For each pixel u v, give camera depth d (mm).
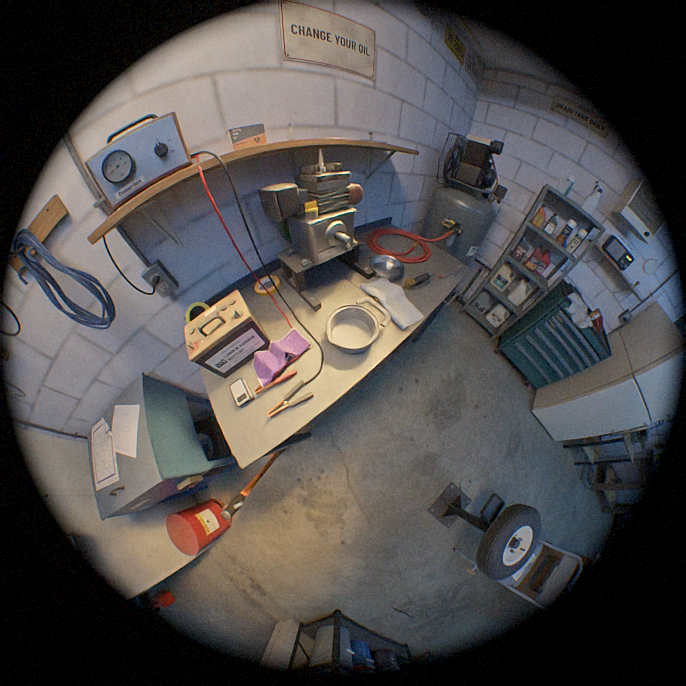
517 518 239
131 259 240
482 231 778
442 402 1175
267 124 241
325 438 1069
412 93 271
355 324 519
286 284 628
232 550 500
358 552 589
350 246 498
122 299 268
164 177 137
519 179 568
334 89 210
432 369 1330
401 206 901
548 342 755
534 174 445
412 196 882
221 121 166
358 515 762
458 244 908
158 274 315
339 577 456
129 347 353
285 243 631
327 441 1058
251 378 431
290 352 425
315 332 510
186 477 352
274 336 503
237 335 361
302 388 420
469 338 1485
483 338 1482
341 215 395
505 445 902
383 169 604
